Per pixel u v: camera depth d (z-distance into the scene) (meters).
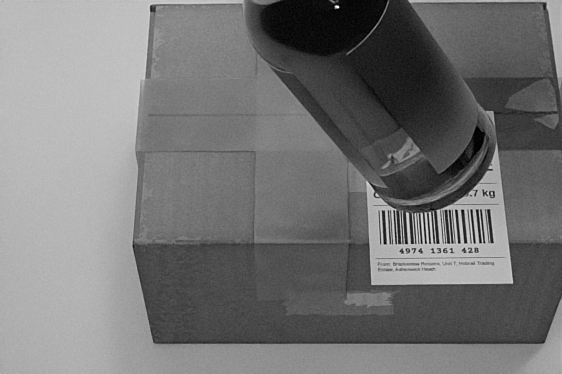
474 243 0.656
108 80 0.868
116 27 0.893
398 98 0.519
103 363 0.757
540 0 0.898
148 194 0.677
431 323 0.735
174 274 0.689
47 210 0.814
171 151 0.691
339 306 0.718
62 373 0.754
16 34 0.891
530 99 0.704
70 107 0.857
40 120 0.852
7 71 0.874
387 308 0.720
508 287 0.698
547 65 0.717
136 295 0.781
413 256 0.652
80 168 0.831
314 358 0.756
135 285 0.784
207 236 0.663
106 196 0.819
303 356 0.757
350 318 0.731
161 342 0.760
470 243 0.656
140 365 0.756
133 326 0.769
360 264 0.678
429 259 0.651
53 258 0.795
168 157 0.689
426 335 0.748
